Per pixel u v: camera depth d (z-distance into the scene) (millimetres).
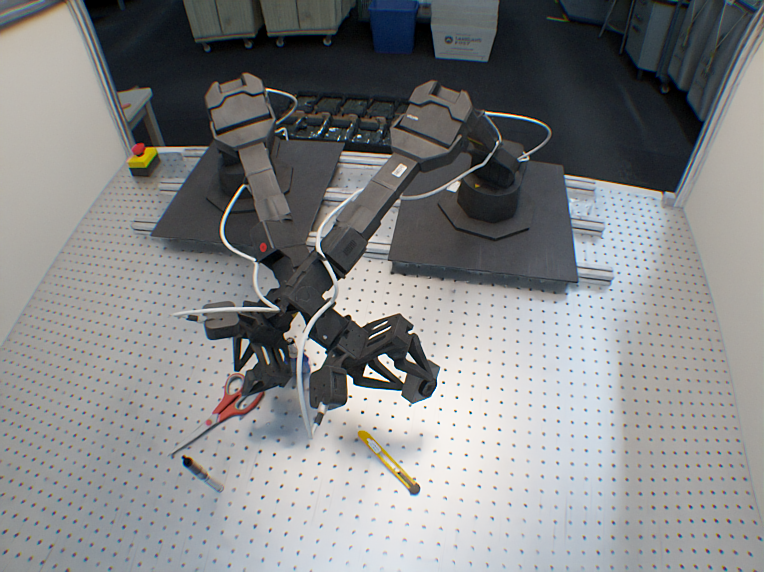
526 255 939
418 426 759
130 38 4175
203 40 3433
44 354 837
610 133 2675
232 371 825
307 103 2609
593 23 3952
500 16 3962
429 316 895
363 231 604
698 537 599
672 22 2651
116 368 823
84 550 597
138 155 1170
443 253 945
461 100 631
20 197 862
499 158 870
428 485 695
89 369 819
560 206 1031
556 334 868
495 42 3517
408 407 781
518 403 779
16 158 831
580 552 610
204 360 839
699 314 880
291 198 1058
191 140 2683
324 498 683
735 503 625
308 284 579
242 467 712
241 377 805
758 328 706
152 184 1176
